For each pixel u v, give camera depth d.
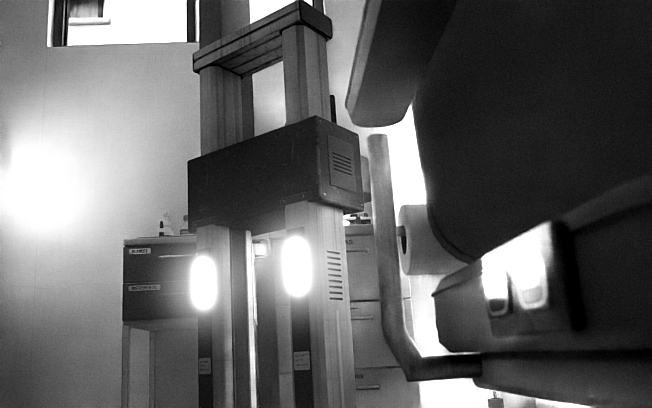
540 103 0.770
